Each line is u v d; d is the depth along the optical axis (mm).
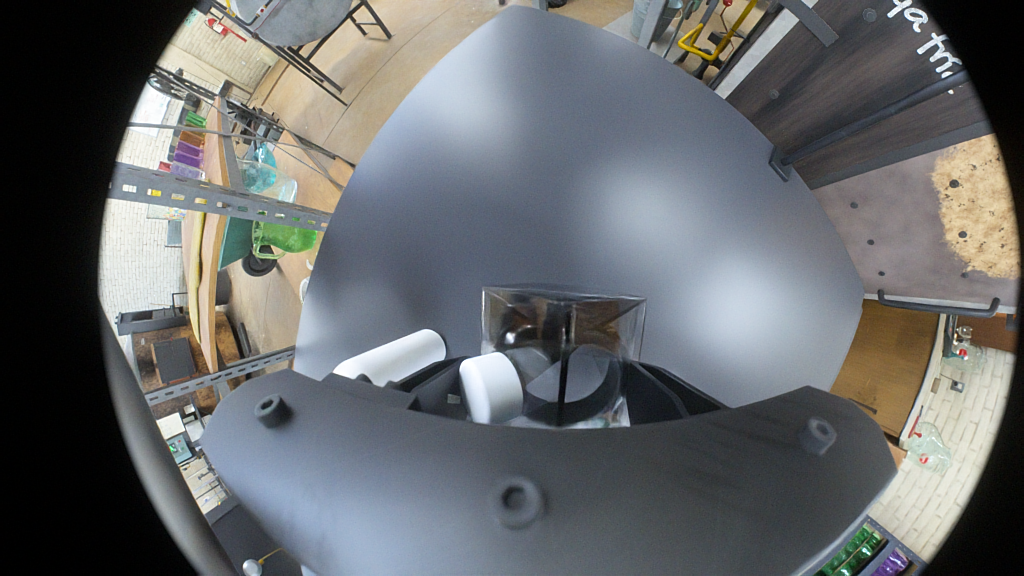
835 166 321
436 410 57
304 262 504
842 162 292
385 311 308
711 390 311
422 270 303
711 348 307
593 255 300
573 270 302
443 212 298
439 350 286
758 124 445
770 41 208
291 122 986
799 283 298
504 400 62
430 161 293
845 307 300
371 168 293
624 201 295
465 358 84
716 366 308
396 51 961
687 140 287
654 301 303
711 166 289
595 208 296
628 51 276
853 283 296
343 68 958
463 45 276
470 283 304
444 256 302
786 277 298
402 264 303
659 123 286
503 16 270
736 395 312
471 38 275
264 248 889
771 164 280
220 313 959
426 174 294
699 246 298
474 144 291
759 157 285
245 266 757
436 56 973
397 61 970
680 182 292
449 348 310
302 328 314
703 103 281
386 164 293
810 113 280
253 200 151
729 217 294
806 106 275
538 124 289
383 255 302
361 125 1006
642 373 72
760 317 303
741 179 289
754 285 300
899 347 418
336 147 1015
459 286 304
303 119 988
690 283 301
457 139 291
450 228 299
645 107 285
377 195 296
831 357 307
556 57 279
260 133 739
